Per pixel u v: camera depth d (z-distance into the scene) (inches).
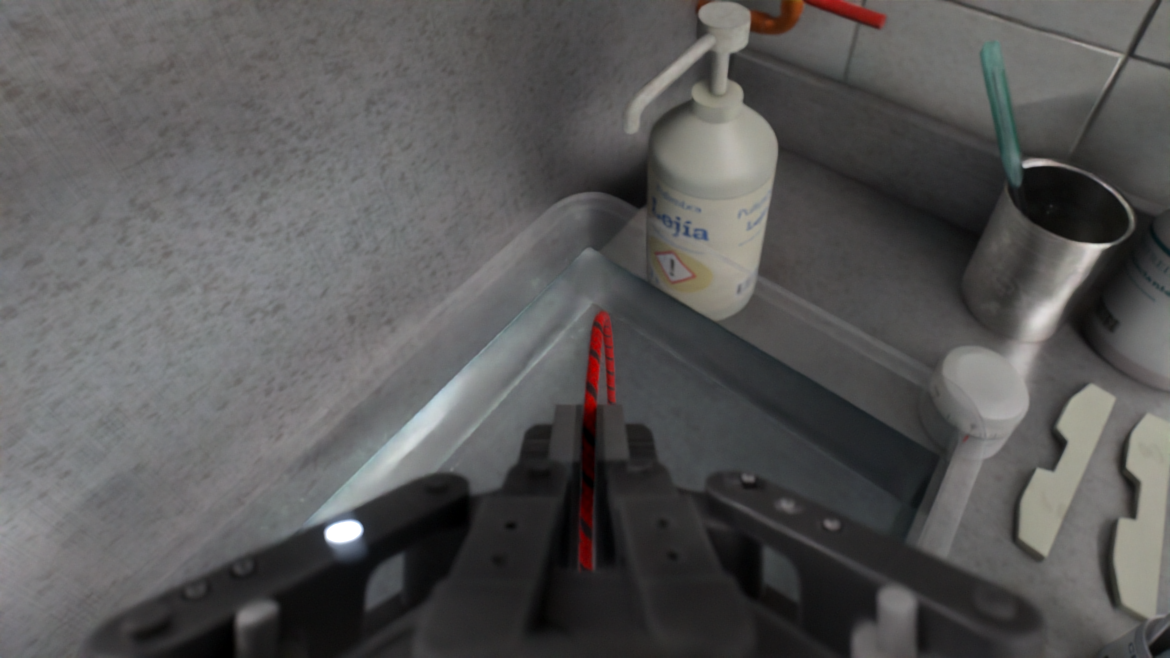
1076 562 18.22
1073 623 17.21
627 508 4.48
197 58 12.38
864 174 28.26
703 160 19.41
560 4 20.10
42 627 14.42
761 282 24.98
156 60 11.84
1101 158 22.85
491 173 20.62
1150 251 20.14
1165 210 20.12
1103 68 21.35
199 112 12.80
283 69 13.82
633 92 25.63
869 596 4.15
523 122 20.90
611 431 6.34
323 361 18.02
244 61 13.11
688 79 28.97
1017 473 19.93
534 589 3.52
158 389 14.40
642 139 27.72
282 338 16.58
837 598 4.31
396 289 19.22
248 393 16.40
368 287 18.28
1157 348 20.92
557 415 6.71
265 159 14.29
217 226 14.01
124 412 13.98
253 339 15.89
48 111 10.86
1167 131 21.19
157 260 13.27
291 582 3.97
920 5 23.80
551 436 6.21
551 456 5.79
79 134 11.34
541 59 20.40
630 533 4.18
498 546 4.02
